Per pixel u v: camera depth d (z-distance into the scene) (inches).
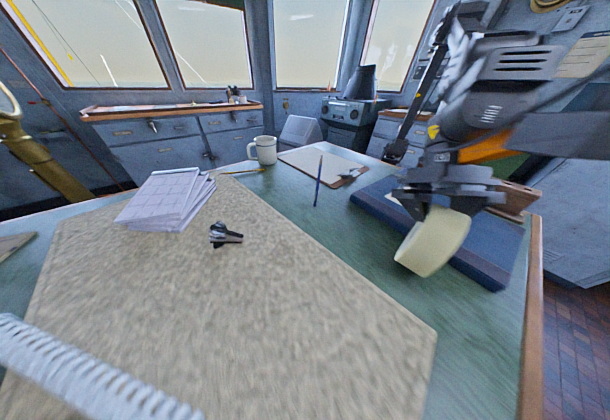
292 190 17.43
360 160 24.57
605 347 32.07
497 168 44.92
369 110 61.94
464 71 7.17
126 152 50.46
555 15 37.40
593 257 35.45
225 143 67.72
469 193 8.06
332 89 82.16
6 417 5.43
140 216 11.05
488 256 10.03
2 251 10.52
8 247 10.78
